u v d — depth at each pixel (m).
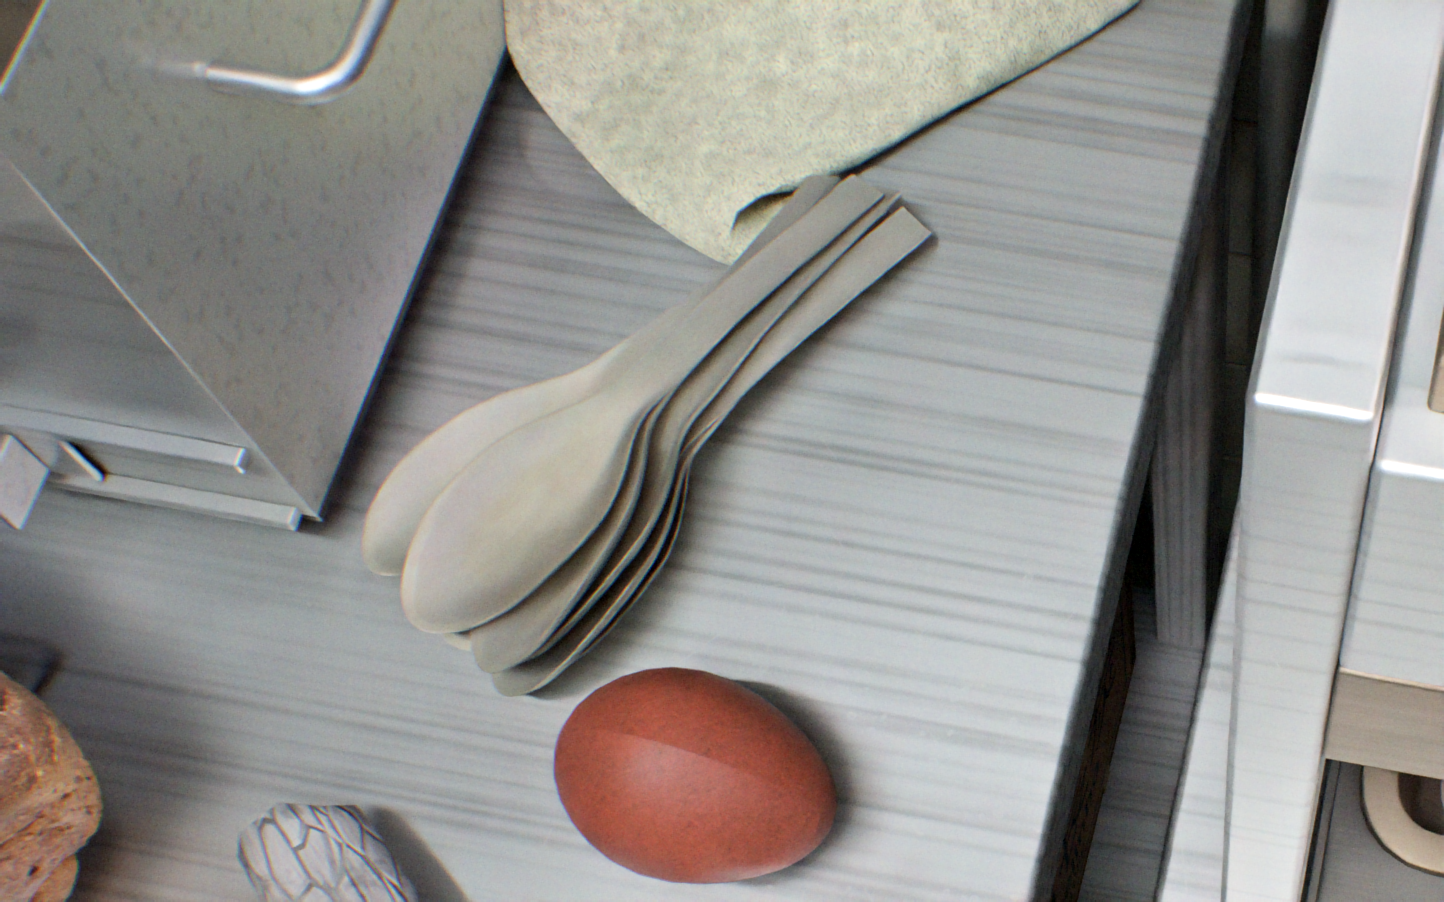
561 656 0.591
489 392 0.645
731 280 0.619
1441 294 0.285
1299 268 0.272
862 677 0.607
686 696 0.545
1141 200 0.673
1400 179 0.278
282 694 0.606
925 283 0.661
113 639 0.613
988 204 0.673
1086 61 0.695
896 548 0.624
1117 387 0.646
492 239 0.668
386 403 0.644
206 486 0.605
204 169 0.523
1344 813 0.523
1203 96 0.689
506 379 0.647
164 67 0.499
